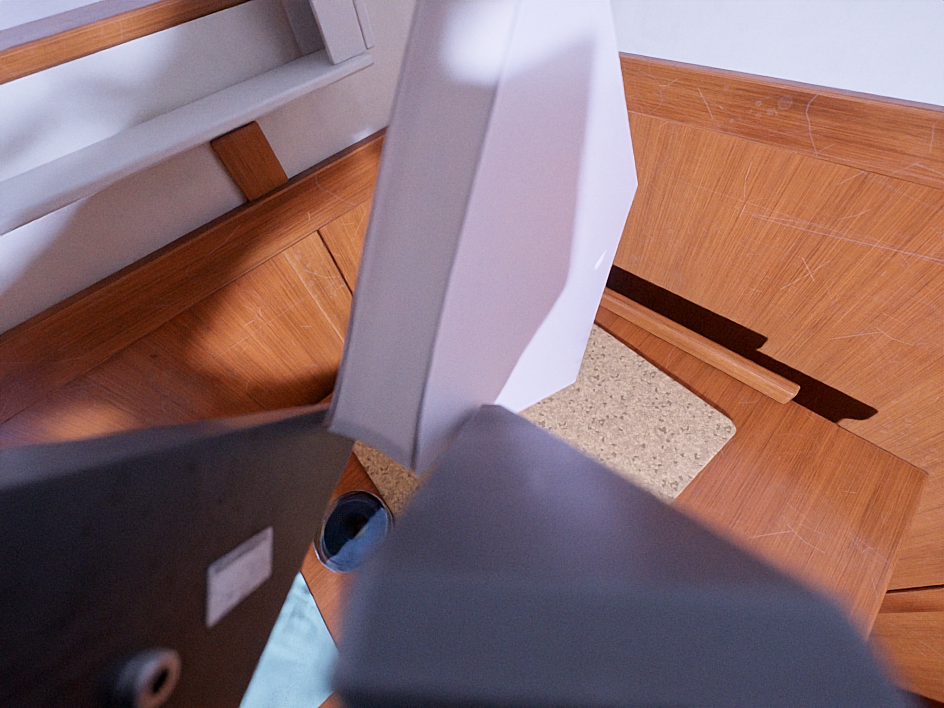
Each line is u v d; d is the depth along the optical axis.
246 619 0.068
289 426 0.081
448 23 0.076
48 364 0.226
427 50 0.078
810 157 0.293
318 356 0.385
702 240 0.396
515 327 0.121
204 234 0.248
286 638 0.299
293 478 0.082
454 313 0.083
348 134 0.290
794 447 0.338
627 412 0.370
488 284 0.094
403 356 0.083
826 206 0.305
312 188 0.281
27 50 0.170
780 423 0.352
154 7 0.190
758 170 0.322
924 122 0.235
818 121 0.269
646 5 0.305
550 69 0.088
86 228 0.215
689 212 0.387
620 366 0.401
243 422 0.073
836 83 0.259
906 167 0.253
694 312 0.461
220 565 0.062
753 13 0.265
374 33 0.267
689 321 0.475
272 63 0.235
